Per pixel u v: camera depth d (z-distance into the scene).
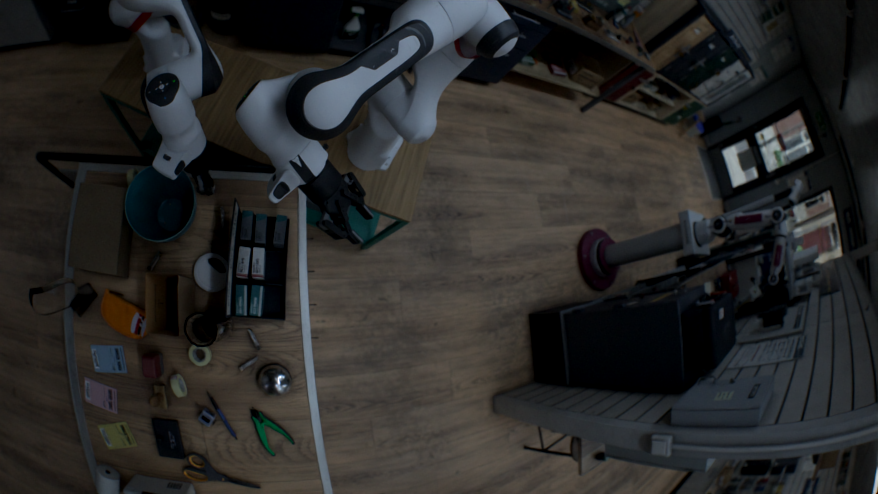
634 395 1.158
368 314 1.602
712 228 1.487
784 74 3.014
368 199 1.132
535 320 1.890
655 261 2.730
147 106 0.465
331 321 1.517
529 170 2.386
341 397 1.391
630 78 2.427
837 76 1.223
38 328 0.798
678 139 3.947
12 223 0.866
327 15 1.642
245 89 1.082
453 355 1.689
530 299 2.009
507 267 2.023
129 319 0.560
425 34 0.500
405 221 1.171
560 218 2.354
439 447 1.453
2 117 0.927
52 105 1.157
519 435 1.636
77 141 1.206
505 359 1.794
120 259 0.566
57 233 1.023
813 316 0.853
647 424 0.846
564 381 1.591
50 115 1.139
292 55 1.940
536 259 2.135
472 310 1.829
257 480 0.544
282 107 0.513
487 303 1.882
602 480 1.689
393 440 1.390
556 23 1.834
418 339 1.651
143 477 0.399
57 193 1.076
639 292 1.857
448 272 1.857
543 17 1.744
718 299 1.031
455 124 2.252
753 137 3.702
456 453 1.469
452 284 1.840
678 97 3.289
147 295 0.517
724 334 0.942
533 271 2.092
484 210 2.102
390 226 1.304
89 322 0.510
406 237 1.833
